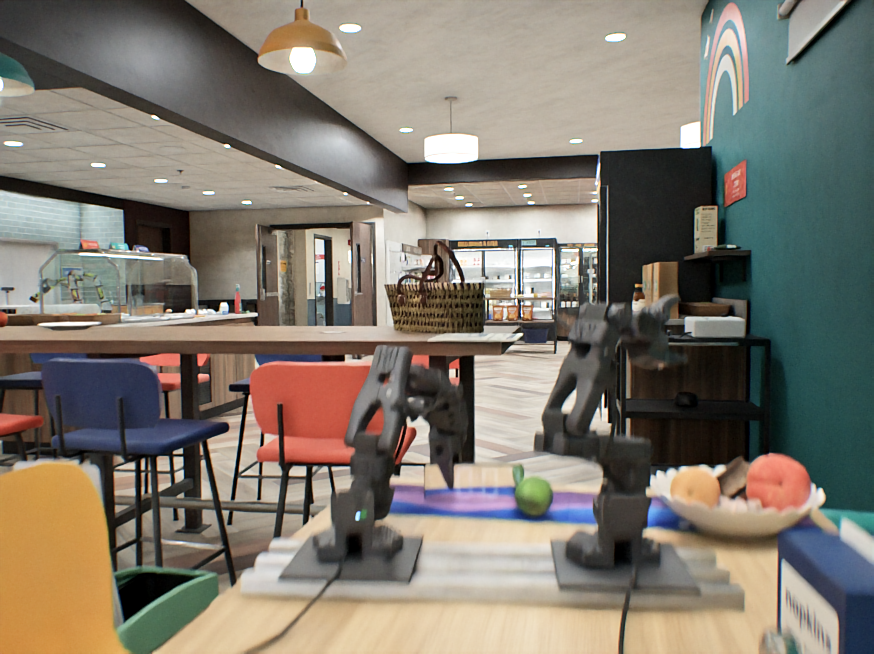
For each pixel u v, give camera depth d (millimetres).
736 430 4038
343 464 2072
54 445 2271
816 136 2899
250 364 7036
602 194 5033
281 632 733
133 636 1413
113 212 10914
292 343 2468
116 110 5541
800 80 3104
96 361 2138
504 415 6352
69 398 2204
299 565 857
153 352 2571
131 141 6701
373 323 12232
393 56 6403
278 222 12420
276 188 9884
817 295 2887
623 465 898
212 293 12731
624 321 852
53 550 1180
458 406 1128
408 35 5873
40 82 4218
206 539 3292
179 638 738
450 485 1181
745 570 895
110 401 2158
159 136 6496
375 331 2932
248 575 844
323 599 826
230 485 4194
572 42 6090
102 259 10996
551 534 1033
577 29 5782
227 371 6569
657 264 4154
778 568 674
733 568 902
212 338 2631
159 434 2293
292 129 7048
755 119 3874
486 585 813
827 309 2773
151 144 6851
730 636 728
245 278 12595
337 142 8388
